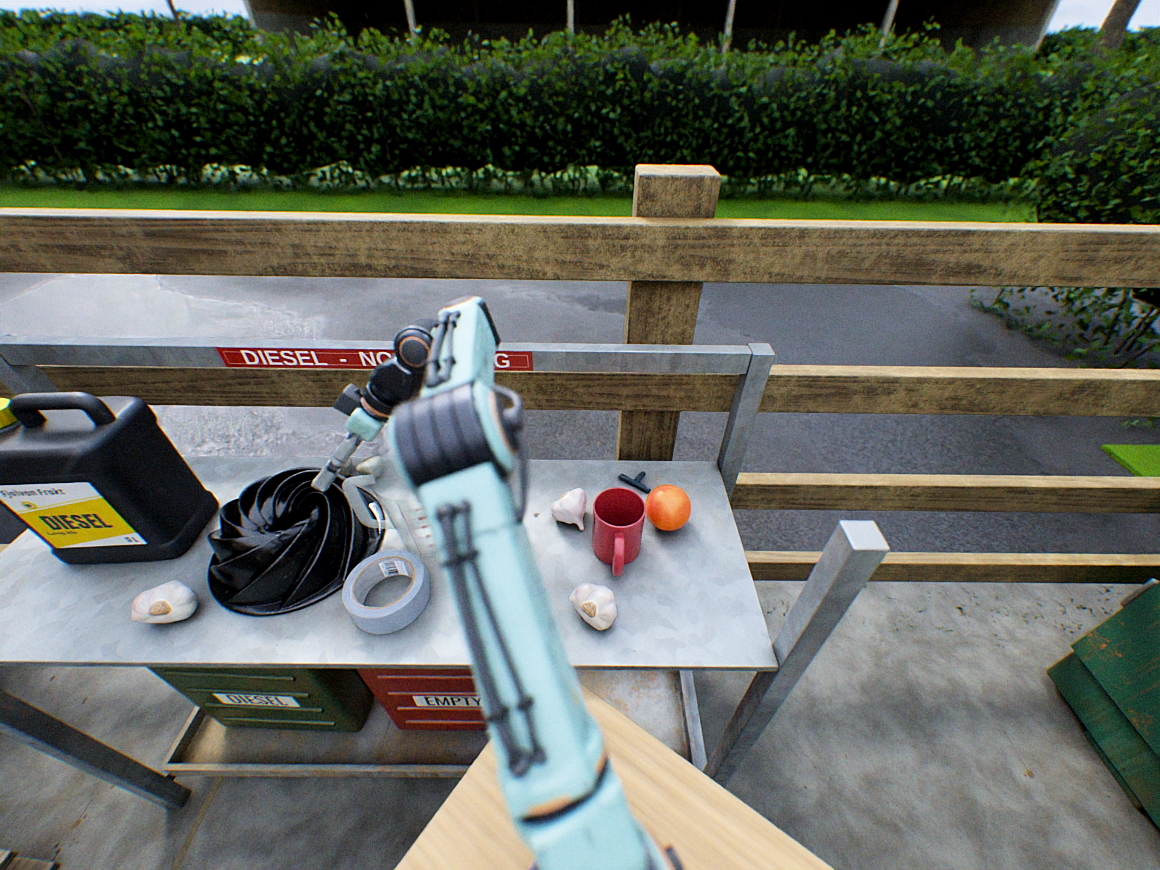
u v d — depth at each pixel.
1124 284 0.766
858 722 1.260
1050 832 1.089
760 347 0.760
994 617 1.498
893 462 2.048
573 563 0.750
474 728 1.113
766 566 1.269
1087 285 0.767
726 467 0.903
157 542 0.720
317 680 0.939
